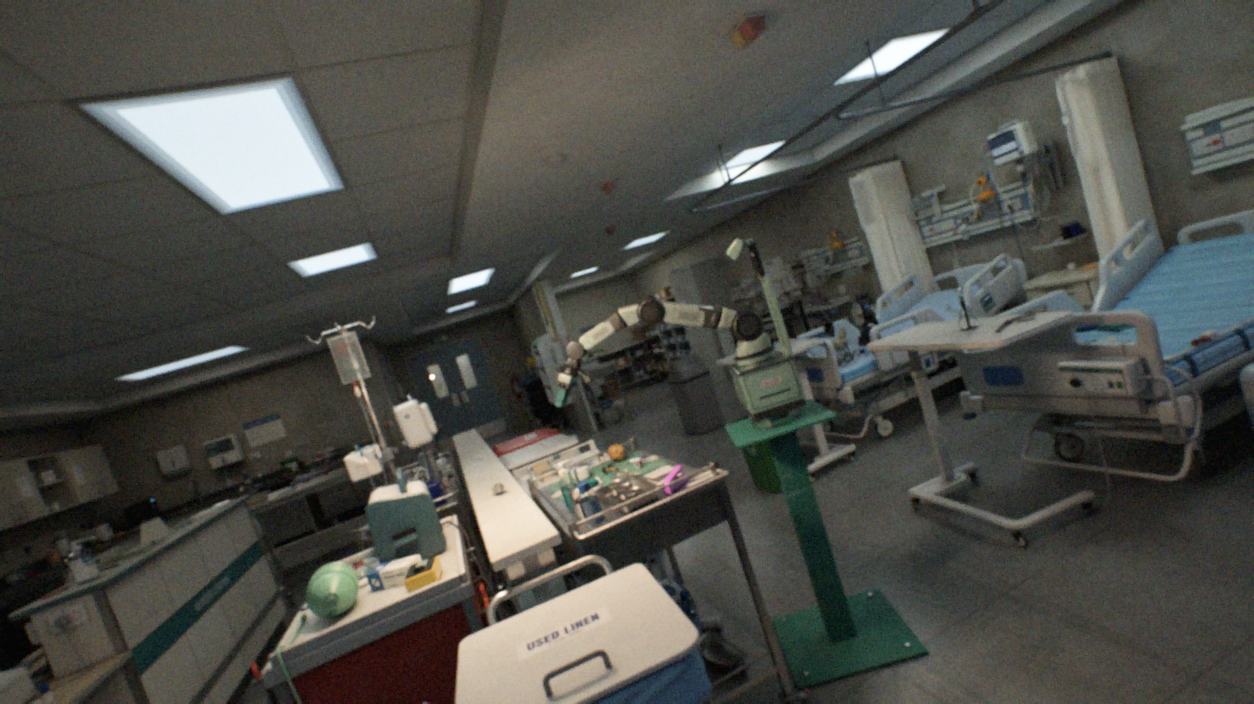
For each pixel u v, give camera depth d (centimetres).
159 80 172.1
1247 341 248.3
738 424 238.6
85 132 186.2
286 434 820.9
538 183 354.3
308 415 831.0
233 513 425.6
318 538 629.3
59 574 303.2
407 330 965.8
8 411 560.1
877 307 540.8
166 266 329.1
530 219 445.8
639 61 228.1
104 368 475.1
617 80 239.6
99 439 754.1
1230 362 244.0
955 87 464.2
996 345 228.1
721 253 934.5
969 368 306.9
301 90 198.4
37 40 145.8
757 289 872.9
